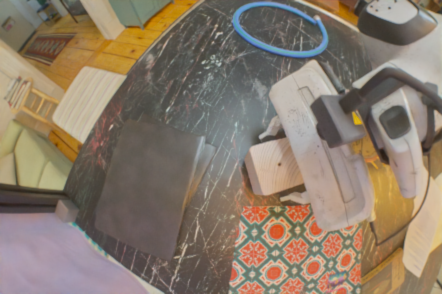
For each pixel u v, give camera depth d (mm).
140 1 1092
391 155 81
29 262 112
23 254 111
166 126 306
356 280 226
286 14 402
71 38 1510
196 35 376
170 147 287
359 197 132
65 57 1411
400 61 84
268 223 270
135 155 285
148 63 357
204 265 257
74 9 1281
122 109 329
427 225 240
